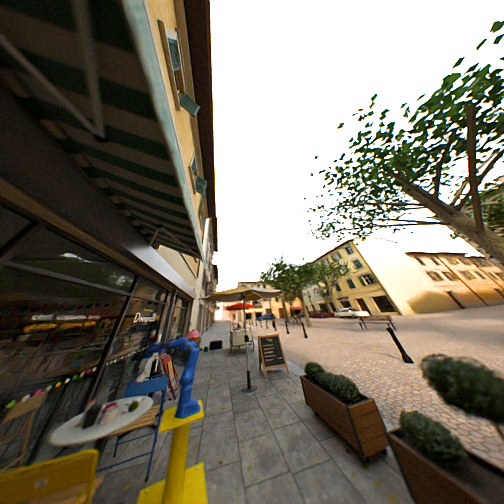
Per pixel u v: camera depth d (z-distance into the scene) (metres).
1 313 5.458
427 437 0.908
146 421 1.392
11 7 0.584
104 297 6.484
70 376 1.674
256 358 4.373
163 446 1.547
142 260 2.135
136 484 1.202
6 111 0.765
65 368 1.746
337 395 1.631
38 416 1.617
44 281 3.895
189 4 3.619
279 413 1.912
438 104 4.419
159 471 1.292
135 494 1.132
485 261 26.315
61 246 2.193
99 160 1.216
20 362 2.680
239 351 5.392
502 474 0.780
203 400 2.356
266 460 1.314
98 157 1.187
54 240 2.033
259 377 3.046
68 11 0.547
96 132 0.883
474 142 4.078
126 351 2.525
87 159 1.267
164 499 1.032
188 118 5.240
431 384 0.837
